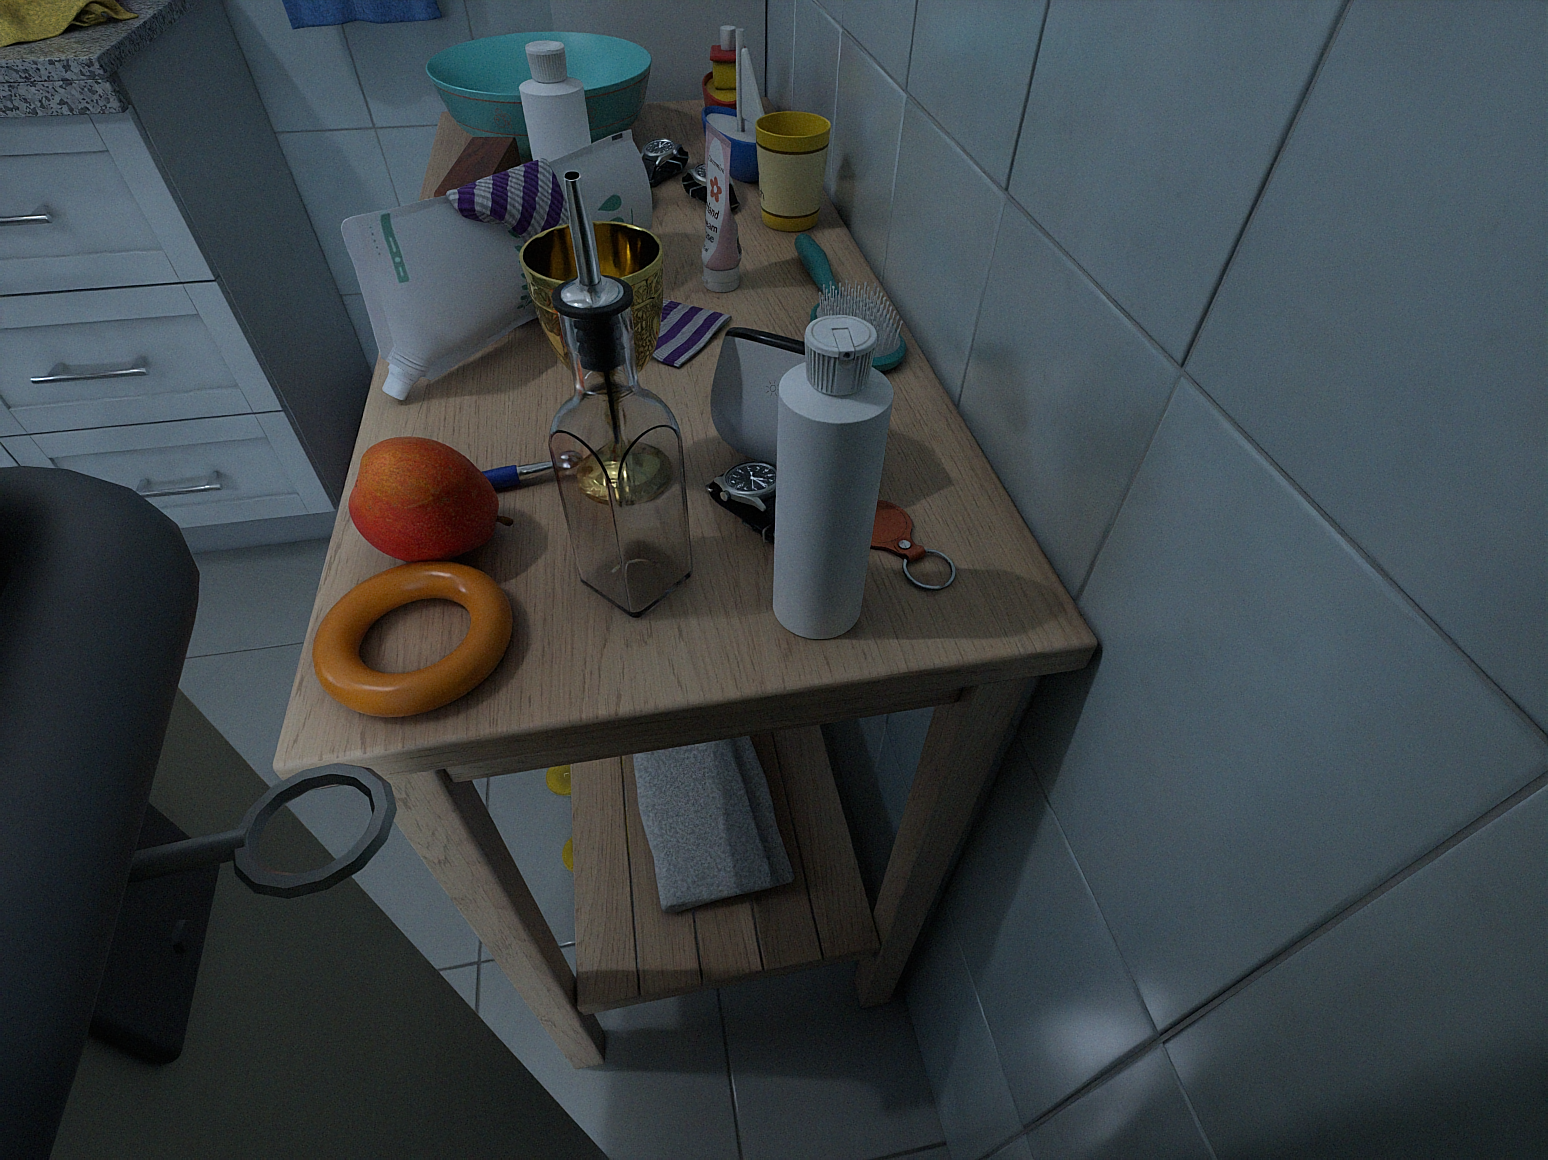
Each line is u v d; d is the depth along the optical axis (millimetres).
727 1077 954
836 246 777
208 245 1114
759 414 469
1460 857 257
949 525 506
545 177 583
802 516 377
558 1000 763
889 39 644
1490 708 241
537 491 522
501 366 623
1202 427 348
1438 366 243
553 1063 962
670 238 783
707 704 413
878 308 660
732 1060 967
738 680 421
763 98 1084
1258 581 327
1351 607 285
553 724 402
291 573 1507
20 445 1245
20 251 1060
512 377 613
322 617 446
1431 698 259
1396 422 259
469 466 452
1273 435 309
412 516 424
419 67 1371
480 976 1028
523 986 718
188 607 83
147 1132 147
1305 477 297
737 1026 992
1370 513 272
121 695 69
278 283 1329
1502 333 224
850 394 339
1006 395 525
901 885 727
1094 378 424
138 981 146
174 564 83
